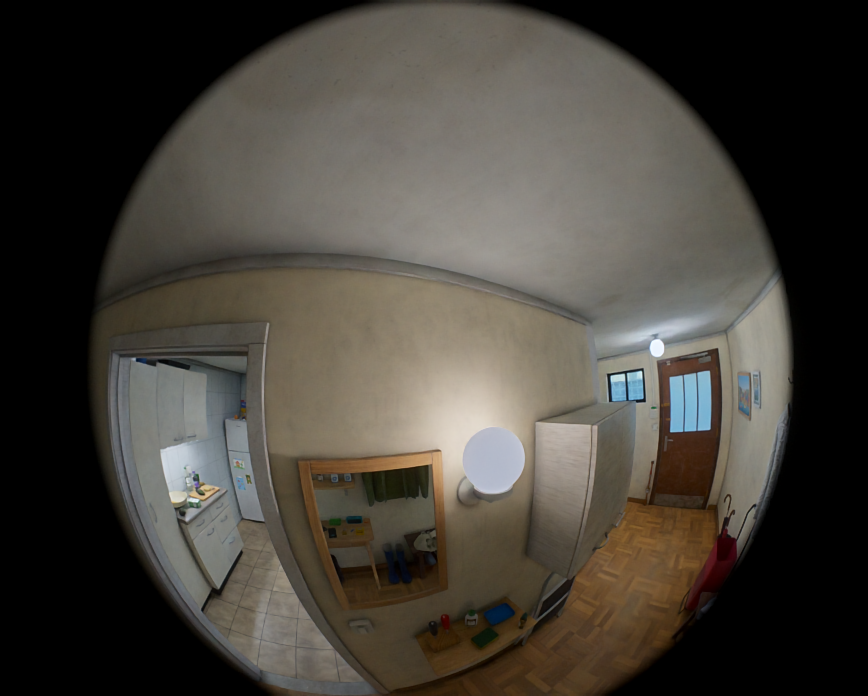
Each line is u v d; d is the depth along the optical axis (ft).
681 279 1.227
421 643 1.006
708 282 0.915
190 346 0.811
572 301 2.548
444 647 0.920
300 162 0.569
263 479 1.002
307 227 1.085
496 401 2.012
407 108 0.432
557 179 0.783
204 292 0.892
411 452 1.586
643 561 2.262
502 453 1.291
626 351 6.796
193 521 1.438
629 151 0.350
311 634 1.435
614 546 3.798
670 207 0.507
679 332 3.379
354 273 1.568
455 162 0.778
